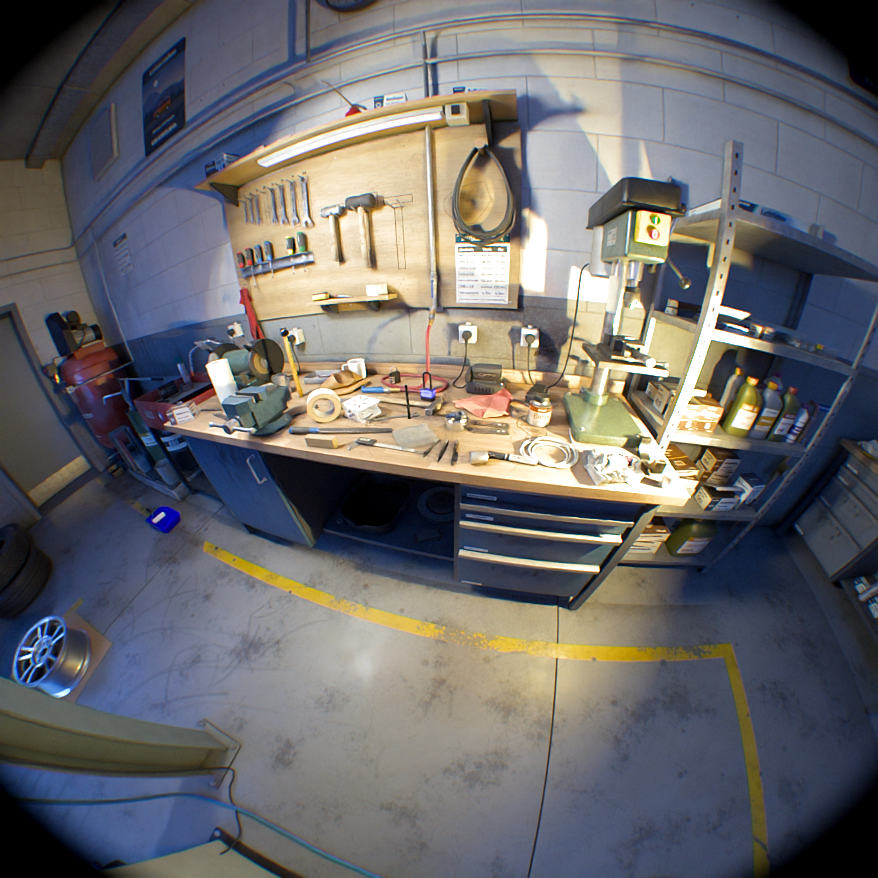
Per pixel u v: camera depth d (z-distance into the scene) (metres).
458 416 0.863
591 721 0.675
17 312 0.979
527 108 0.589
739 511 0.899
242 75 0.551
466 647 1.007
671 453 1.071
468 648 1.003
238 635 0.983
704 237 0.640
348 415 0.961
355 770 0.566
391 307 1.174
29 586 0.749
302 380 1.362
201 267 1.245
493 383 1.083
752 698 0.534
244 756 0.537
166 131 0.716
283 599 1.182
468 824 0.405
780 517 1.216
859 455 0.672
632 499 0.616
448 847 0.336
